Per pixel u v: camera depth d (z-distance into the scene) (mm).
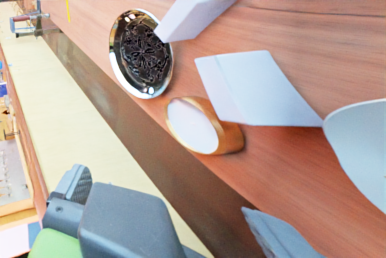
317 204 402
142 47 603
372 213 376
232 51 414
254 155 428
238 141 430
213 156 482
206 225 1996
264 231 145
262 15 381
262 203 447
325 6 347
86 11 871
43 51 4935
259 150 421
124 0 648
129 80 665
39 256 122
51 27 4767
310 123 363
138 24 606
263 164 424
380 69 335
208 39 443
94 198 120
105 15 749
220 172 481
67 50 4059
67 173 190
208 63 381
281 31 370
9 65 4434
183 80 502
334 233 405
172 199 2214
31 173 2777
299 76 368
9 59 4690
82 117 3172
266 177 428
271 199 436
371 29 333
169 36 441
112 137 2866
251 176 443
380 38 332
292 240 144
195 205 2016
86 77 3463
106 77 2904
